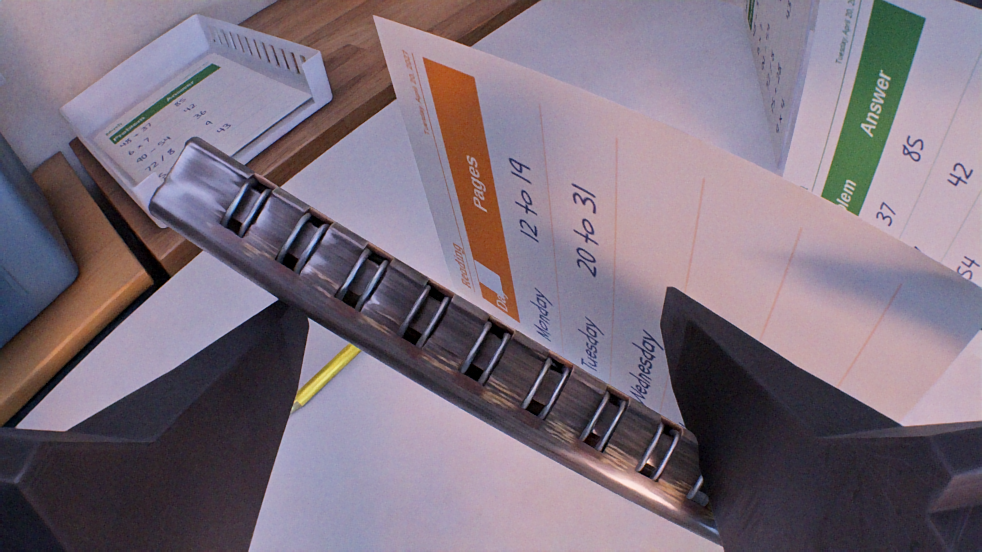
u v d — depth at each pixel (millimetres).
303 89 692
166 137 675
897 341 167
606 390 114
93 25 712
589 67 596
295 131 643
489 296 398
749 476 90
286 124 635
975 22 227
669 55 595
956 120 264
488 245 348
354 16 814
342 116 647
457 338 106
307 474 358
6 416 466
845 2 282
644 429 108
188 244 565
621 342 307
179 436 78
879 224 353
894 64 279
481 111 262
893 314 162
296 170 632
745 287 210
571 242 280
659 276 246
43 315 523
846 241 161
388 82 677
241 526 96
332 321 104
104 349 448
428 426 369
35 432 61
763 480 86
